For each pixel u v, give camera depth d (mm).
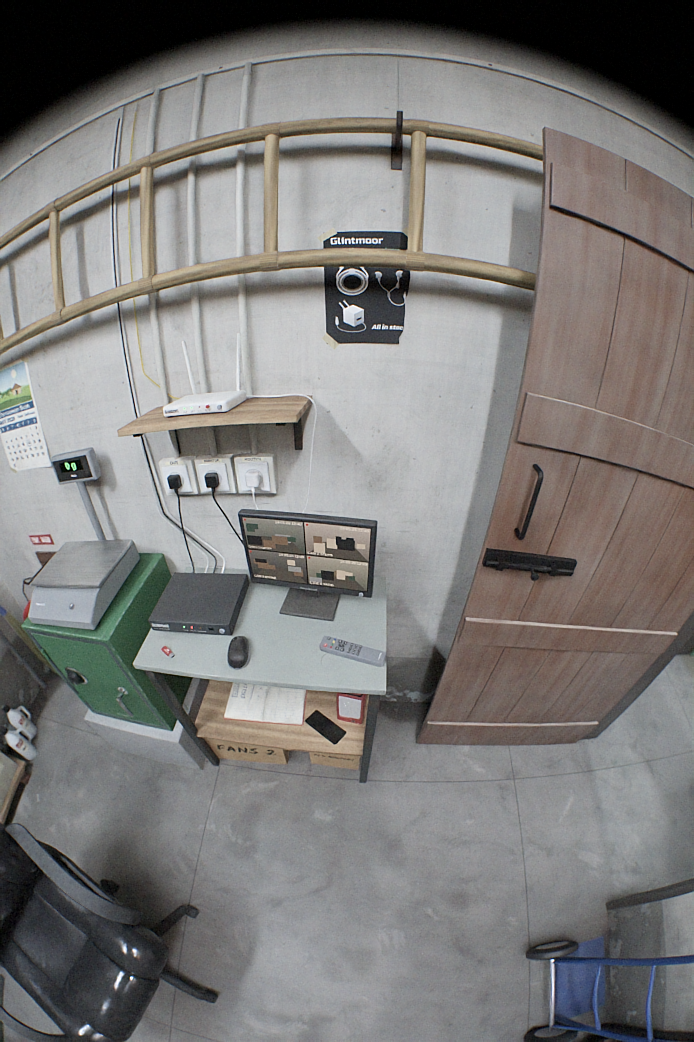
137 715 1183
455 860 1156
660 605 860
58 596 870
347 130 295
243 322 663
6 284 465
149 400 808
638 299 378
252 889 1057
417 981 795
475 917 973
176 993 679
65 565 935
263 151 363
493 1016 641
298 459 932
